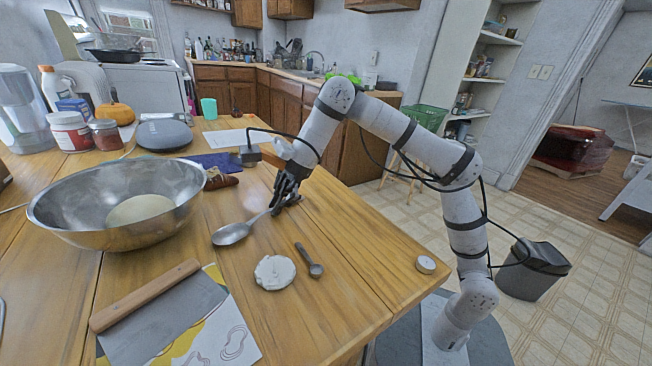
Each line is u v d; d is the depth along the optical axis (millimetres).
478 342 820
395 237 561
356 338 351
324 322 368
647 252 1812
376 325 372
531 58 2160
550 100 2099
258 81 3355
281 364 313
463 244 585
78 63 1409
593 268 1625
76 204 460
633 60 4472
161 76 1809
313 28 3016
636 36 4391
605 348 1141
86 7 2607
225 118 1286
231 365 304
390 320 394
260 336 341
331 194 703
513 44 2171
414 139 478
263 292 402
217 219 554
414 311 898
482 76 2188
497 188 2591
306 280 431
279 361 316
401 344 789
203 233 509
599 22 1784
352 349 348
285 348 330
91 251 440
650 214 2412
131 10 2828
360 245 525
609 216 2290
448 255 1595
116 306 337
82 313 344
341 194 709
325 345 339
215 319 352
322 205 648
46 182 615
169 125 901
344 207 650
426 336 811
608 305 1365
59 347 305
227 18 3374
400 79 2080
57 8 1868
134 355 302
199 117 1255
